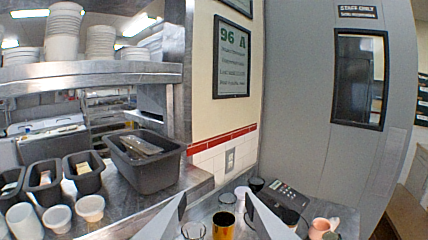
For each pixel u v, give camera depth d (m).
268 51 0.870
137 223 0.296
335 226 0.482
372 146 0.590
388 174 0.534
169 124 0.545
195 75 0.531
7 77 0.158
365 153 0.616
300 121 0.822
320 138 0.763
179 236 0.528
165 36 0.530
